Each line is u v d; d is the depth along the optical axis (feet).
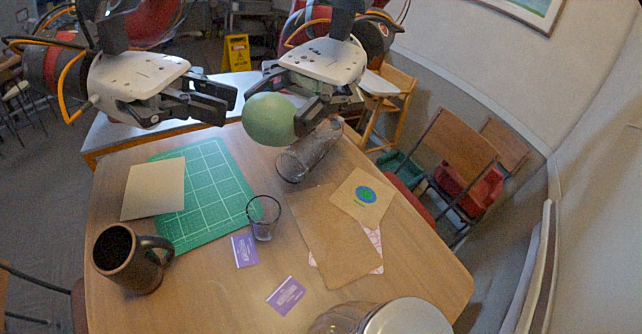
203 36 12.832
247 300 0.976
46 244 2.175
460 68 3.748
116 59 0.508
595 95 1.498
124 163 1.376
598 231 0.448
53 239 2.320
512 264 1.338
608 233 0.369
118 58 0.515
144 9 1.206
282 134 0.683
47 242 2.211
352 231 1.403
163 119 0.567
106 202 1.107
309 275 1.147
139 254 0.710
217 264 1.073
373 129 6.294
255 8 8.141
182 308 0.853
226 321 0.873
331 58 0.781
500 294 1.124
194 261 1.048
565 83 1.956
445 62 3.999
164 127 1.917
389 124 6.063
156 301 0.830
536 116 2.652
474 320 1.122
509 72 2.861
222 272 1.049
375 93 3.692
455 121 2.650
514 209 2.604
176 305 0.853
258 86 0.725
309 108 0.669
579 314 0.295
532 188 2.448
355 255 1.279
